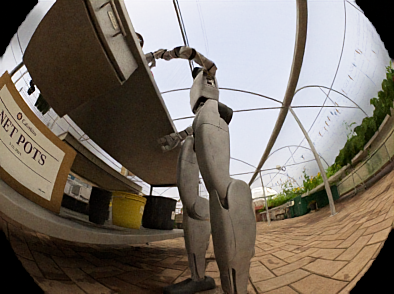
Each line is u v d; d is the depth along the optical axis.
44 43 0.118
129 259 0.540
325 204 2.652
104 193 0.400
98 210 0.354
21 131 0.099
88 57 0.254
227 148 0.353
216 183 0.290
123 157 1.053
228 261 0.187
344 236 0.230
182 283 0.280
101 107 0.596
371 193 0.393
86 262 0.269
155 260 0.632
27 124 0.119
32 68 0.155
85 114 0.618
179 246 1.290
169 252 0.928
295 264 0.291
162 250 0.994
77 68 0.270
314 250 0.325
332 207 0.904
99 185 1.572
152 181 1.547
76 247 0.373
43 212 0.099
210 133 0.355
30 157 0.127
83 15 0.132
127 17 0.275
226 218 0.239
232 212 0.249
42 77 0.223
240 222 0.241
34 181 0.128
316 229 0.694
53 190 0.182
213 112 0.403
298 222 1.720
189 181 0.506
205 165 0.319
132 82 0.503
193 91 0.714
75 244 0.408
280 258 0.442
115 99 0.567
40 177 0.150
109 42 0.252
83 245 0.466
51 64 0.206
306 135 1.594
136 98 0.578
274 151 4.700
